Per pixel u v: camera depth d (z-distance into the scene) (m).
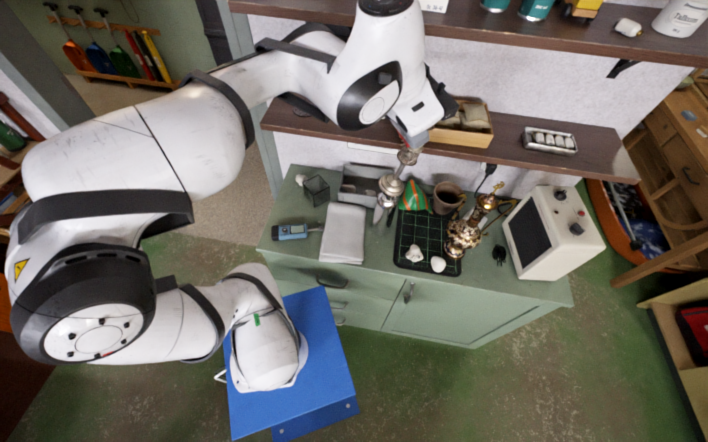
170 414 1.485
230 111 0.318
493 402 1.562
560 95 0.844
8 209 1.633
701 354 1.576
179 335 0.399
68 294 0.238
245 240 2.061
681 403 1.589
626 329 1.803
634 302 1.903
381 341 1.715
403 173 1.210
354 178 1.229
